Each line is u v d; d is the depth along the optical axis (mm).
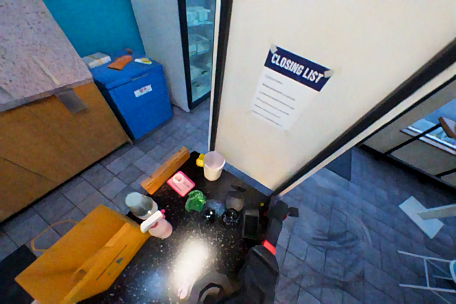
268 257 424
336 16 347
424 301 1421
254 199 915
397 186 2269
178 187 871
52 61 921
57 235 1229
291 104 544
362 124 442
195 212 809
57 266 486
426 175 2412
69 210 1347
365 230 1746
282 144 694
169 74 1996
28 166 1109
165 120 2176
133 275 619
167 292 607
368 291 1388
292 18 389
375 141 2476
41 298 382
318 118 526
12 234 1184
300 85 485
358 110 448
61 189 1433
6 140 949
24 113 956
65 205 1362
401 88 351
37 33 832
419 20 294
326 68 421
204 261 689
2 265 1075
